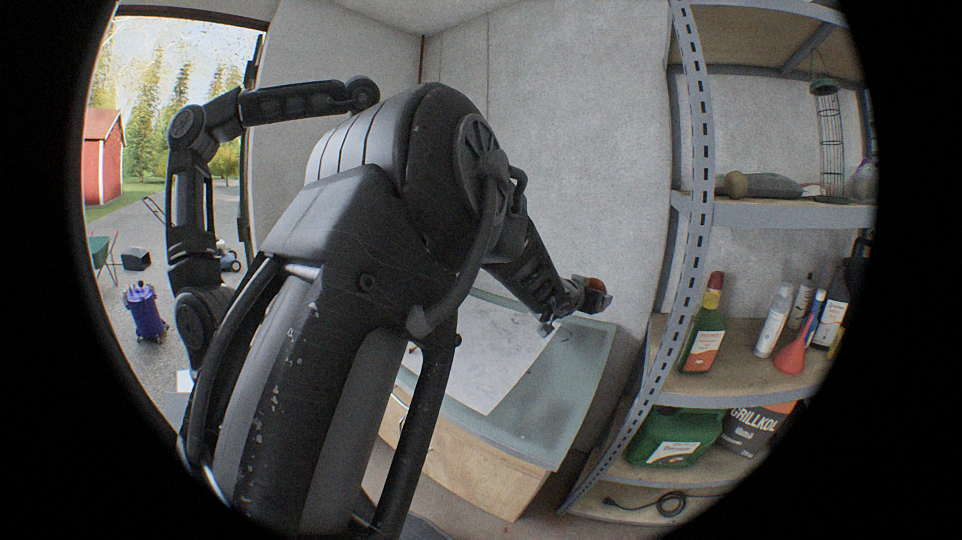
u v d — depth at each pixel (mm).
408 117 93
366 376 60
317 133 906
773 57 323
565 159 860
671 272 625
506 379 517
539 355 609
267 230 746
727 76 494
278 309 62
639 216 704
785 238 364
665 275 633
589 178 809
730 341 361
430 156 89
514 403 431
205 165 282
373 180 78
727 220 283
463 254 100
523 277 262
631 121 716
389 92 1178
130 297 541
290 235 74
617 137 747
